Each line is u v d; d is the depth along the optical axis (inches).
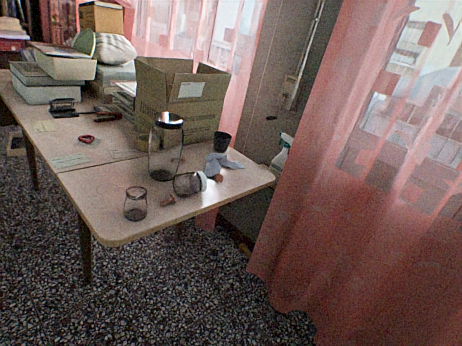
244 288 63.67
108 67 65.39
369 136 48.54
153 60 52.62
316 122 47.97
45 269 58.03
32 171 74.88
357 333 50.42
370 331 49.15
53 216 71.36
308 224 49.28
